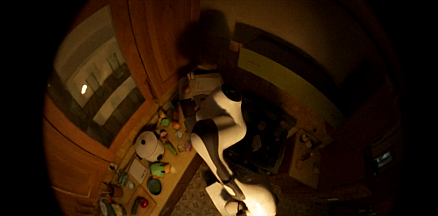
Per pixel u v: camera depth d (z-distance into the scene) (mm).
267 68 489
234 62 1045
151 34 321
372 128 300
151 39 341
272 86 1043
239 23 684
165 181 822
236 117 306
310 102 482
